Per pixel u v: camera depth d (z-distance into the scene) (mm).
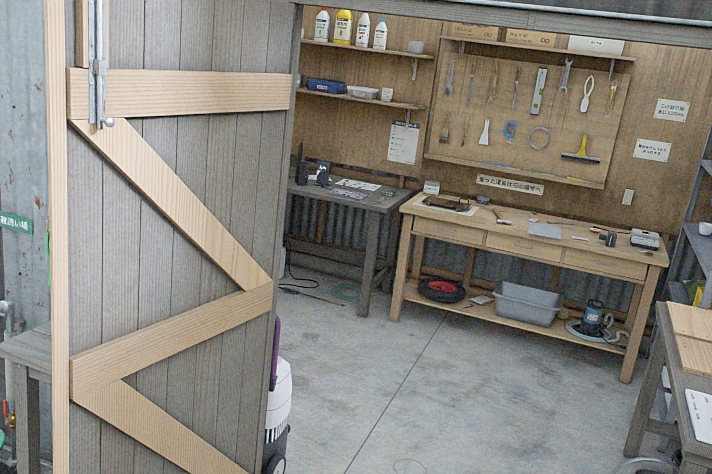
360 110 4811
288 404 2760
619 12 1598
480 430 3349
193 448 1943
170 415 1848
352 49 4722
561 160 4373
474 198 4731
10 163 2415
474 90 4461
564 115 4299
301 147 4500
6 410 2610
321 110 4918
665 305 3104
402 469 2969
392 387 3652
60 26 1259
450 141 4602
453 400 3599
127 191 1512
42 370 1972
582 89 4224
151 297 1665
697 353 2568
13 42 2260
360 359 3921
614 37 1610
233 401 2096
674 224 4254
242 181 1853
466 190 4676
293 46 1934
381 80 4702
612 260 3901
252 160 1867
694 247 3629
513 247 4089
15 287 2560
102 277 1517
